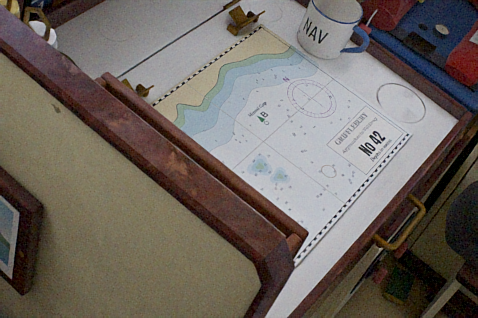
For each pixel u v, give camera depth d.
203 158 0.649
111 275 0.613
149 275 0.582
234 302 0.537
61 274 0.661
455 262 2.044
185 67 1.200
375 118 1.240
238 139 1.134
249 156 1.120
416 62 1.884
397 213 1.231
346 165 1.161
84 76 0.543
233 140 1.131
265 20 1.320
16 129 0.590
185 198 0.506
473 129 1.904
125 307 0.625
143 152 0.517
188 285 0.559
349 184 1.140
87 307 0.663
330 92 1.248
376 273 1.722
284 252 0.508
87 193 0.575
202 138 1.117
